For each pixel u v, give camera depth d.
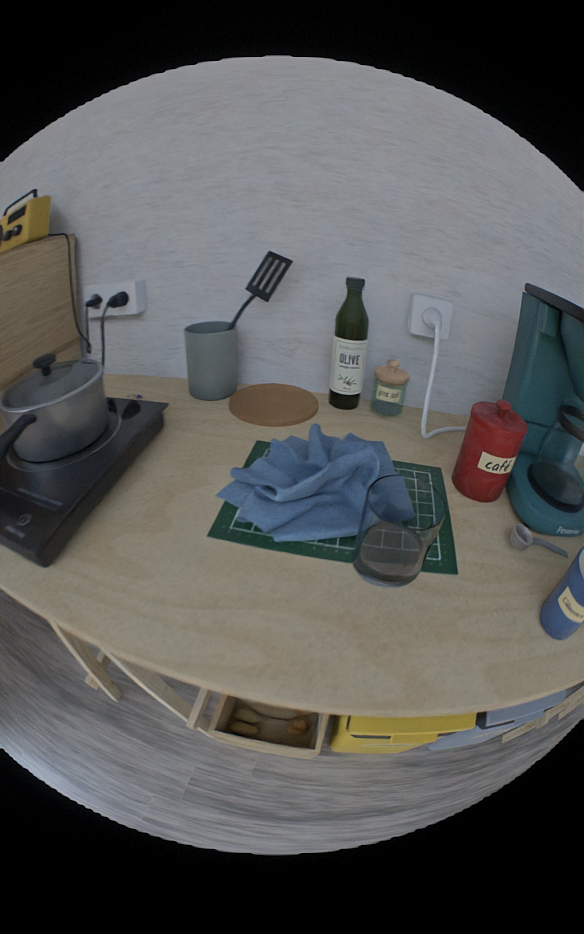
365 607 0.354
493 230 0.502
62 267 0.664
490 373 0.678
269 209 0.600
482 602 0.345
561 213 0.388
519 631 0.301
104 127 0.466
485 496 0.480
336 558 0.408
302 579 0.386
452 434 0.654
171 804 0.527
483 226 0.506
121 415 0.559
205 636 0.321
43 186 0.584
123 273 0.733
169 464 0.552
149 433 0.558
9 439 0.311
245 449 0.591
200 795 0.587
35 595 0.329
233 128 0.486
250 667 0.295
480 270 0.564
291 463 0.556
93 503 0.433
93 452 0.471
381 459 0.570
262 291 0.656
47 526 0.348
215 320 0.762
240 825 0.480
